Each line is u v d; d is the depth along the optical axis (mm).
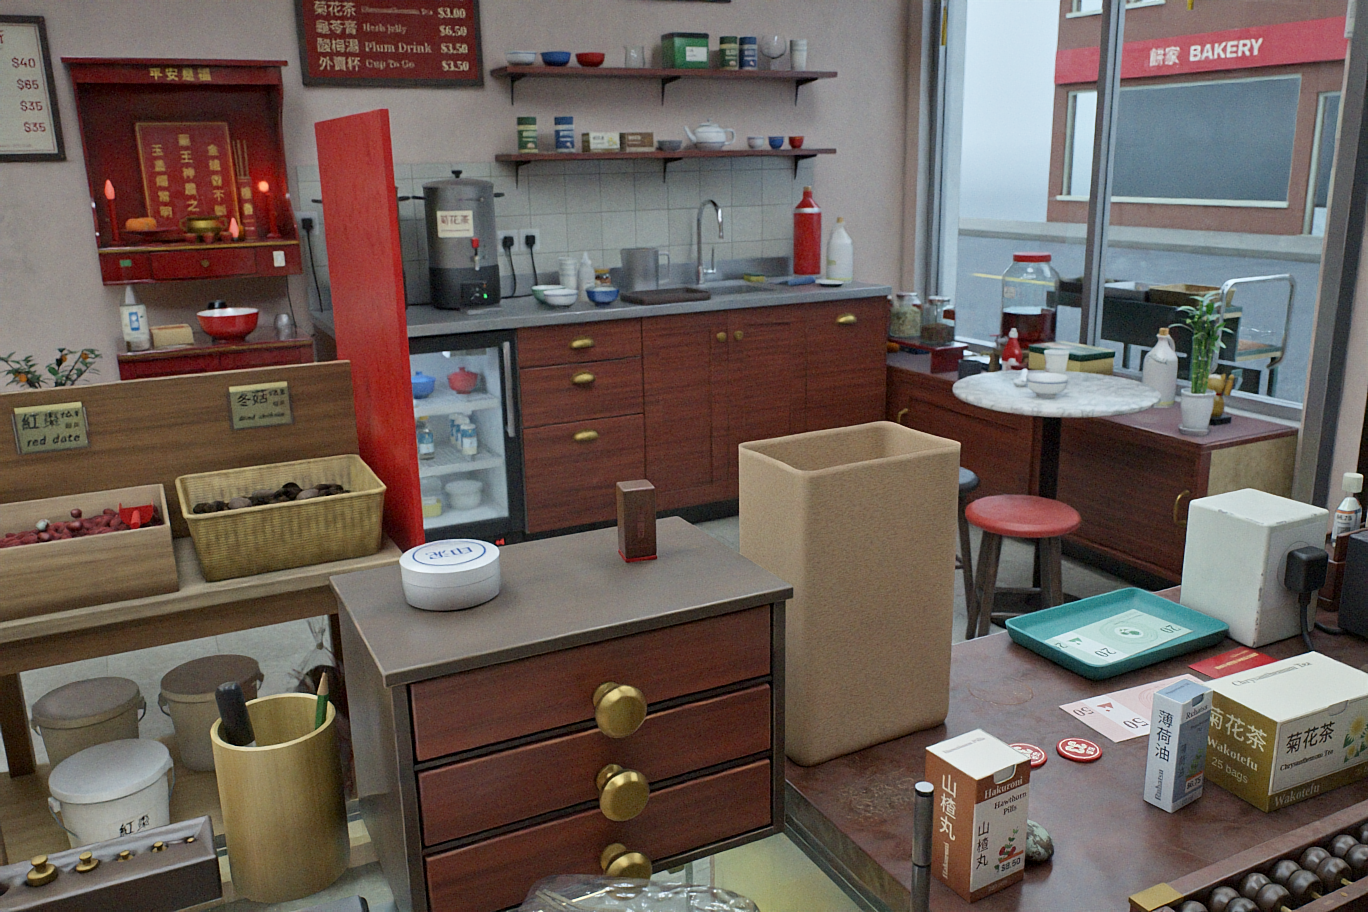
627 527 808
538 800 716
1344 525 1202
